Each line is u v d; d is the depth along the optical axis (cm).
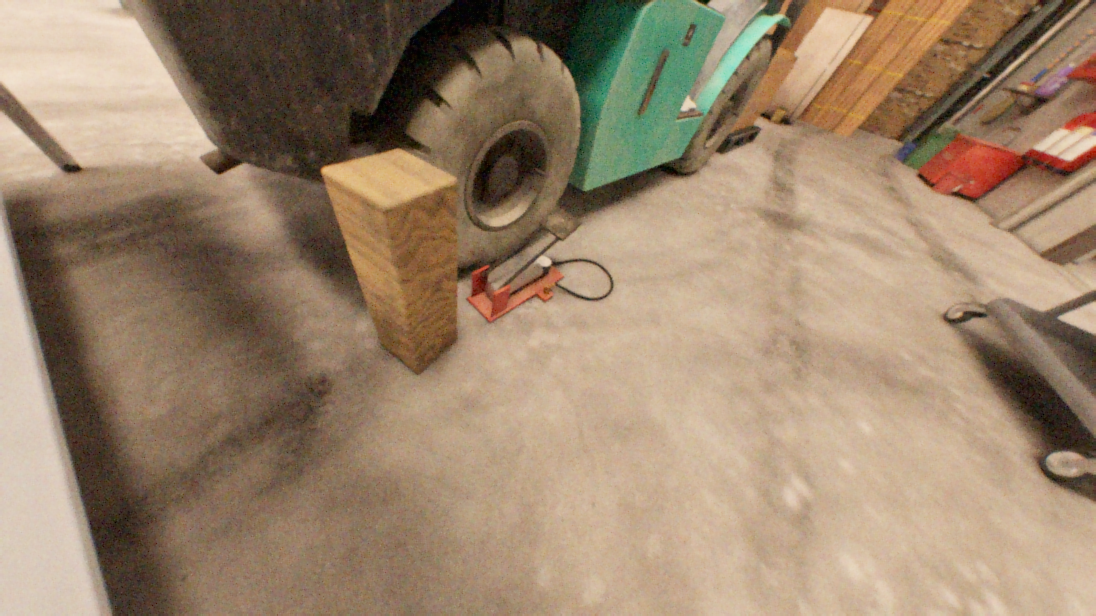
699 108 132.0
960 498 64.6
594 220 118.7
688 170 170.5
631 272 98.9
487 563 42.9
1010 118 323.9
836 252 142.6
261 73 29.9
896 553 54.3
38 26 153.9
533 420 58.4
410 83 47.9
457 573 41.6
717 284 103.7
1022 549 59.4
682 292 96.6
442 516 45.6
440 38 49.4
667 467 57.1
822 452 65.8
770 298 104.0
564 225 75.8
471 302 75.2
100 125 100.9
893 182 283.8
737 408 69.5
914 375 90.2
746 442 63.9
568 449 55.9
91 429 44.9
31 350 30.9
